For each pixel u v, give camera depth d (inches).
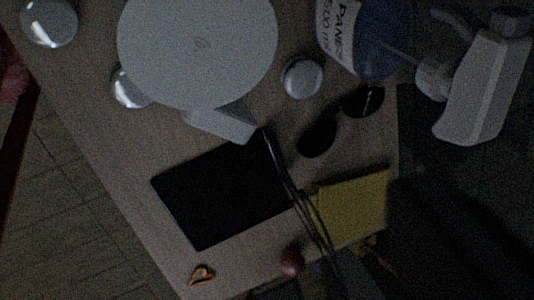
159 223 19.26
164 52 9.93
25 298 58.76
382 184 22.25
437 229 2.35
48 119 45.57
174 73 10.38
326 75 17.82
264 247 22.68
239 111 14.88
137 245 60.28
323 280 80.29
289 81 16.47
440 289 2.44
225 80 10.86
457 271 2.19
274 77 17.02
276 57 16.54
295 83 16.54
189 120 13.73
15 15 12.58
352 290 55.51
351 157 21.08
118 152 16.51
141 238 19.40
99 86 14.78
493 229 2.49
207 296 23.43
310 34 16.48
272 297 78.53
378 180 21.99
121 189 17.52
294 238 23.10
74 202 52.66
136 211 18.43
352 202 22.35
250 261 22.95
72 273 59.11
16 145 31.04
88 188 52.23
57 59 13.76
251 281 23.99
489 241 2.21
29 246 54.02
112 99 15.22
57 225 53.71
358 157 21.25
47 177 49.43
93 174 51.37
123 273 62.47
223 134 14.41
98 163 16.47
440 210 2.48
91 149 16.03
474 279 2.03
